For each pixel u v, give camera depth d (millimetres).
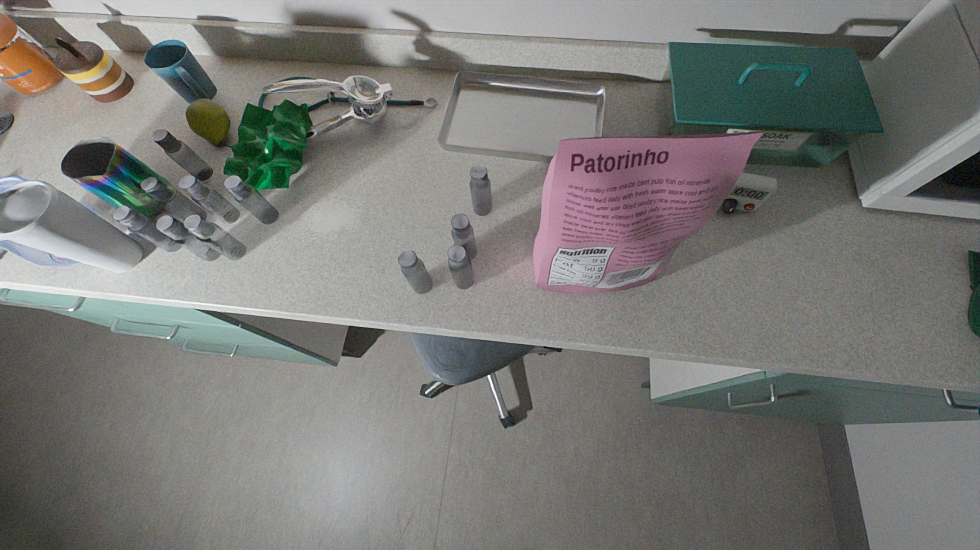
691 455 1329
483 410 1403
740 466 1312
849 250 622
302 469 1347
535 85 761
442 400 1421
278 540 1268
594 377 1436
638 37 709
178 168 723
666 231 443
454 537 1258
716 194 393
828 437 1300
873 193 619
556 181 378
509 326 590
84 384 1480
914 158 557
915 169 555
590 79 778
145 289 631
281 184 688
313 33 757
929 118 543
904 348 561
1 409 1454
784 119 591
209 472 1351
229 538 1275
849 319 579
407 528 1271
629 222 401
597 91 750
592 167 362
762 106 602
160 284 633
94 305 827
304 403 1430
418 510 1290
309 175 708
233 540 1272
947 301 585
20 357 1528
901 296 590
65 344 1543
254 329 924
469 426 1384
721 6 645
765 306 590
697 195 384
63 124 773
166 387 1467
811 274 608
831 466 1277
